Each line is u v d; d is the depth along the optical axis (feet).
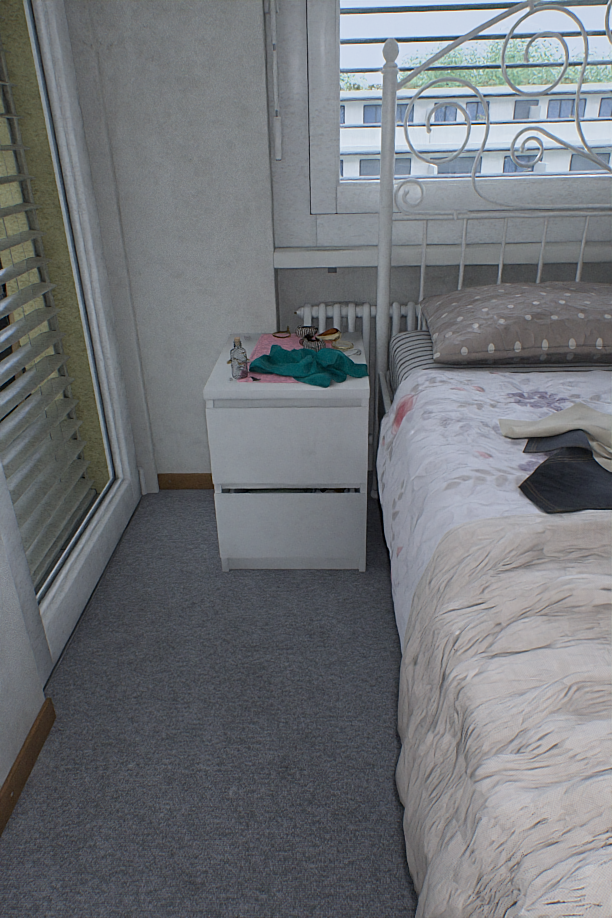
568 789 1.810
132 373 6.798
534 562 2.744
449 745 2.414
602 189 6.086
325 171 6.083
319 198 6.187
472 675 2.327
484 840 1.876
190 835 3.838
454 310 5.517
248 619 5.490
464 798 2.075
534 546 2.768
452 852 2.067
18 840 3.840
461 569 2.817
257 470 5.528
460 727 2.339
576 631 2.377
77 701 4.749
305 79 5.826
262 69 5.645
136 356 6.715
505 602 2.491
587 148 5.667
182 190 6.092
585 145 5.657
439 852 2.135
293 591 5.805
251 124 5.833
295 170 6.154
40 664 4.751
